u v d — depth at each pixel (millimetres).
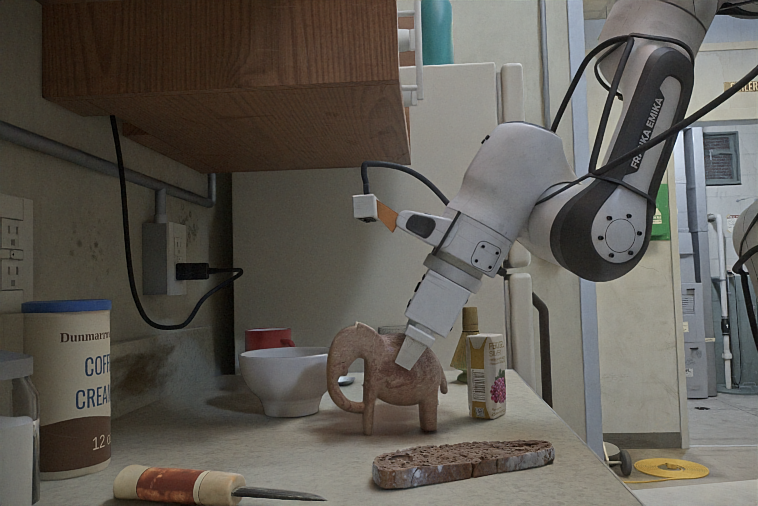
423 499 515
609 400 4086
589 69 4200
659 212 4048
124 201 891
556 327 1938
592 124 4181
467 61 1998
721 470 3563
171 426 815
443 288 716
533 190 719
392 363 733
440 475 554
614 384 4089
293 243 1312
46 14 764
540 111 1974
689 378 5600
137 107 811
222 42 747
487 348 802
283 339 1113
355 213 717
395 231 1299
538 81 1979
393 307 1292
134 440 745
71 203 819
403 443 695
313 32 740
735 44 4132
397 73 731
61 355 602
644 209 661
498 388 806
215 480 506
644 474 3531
